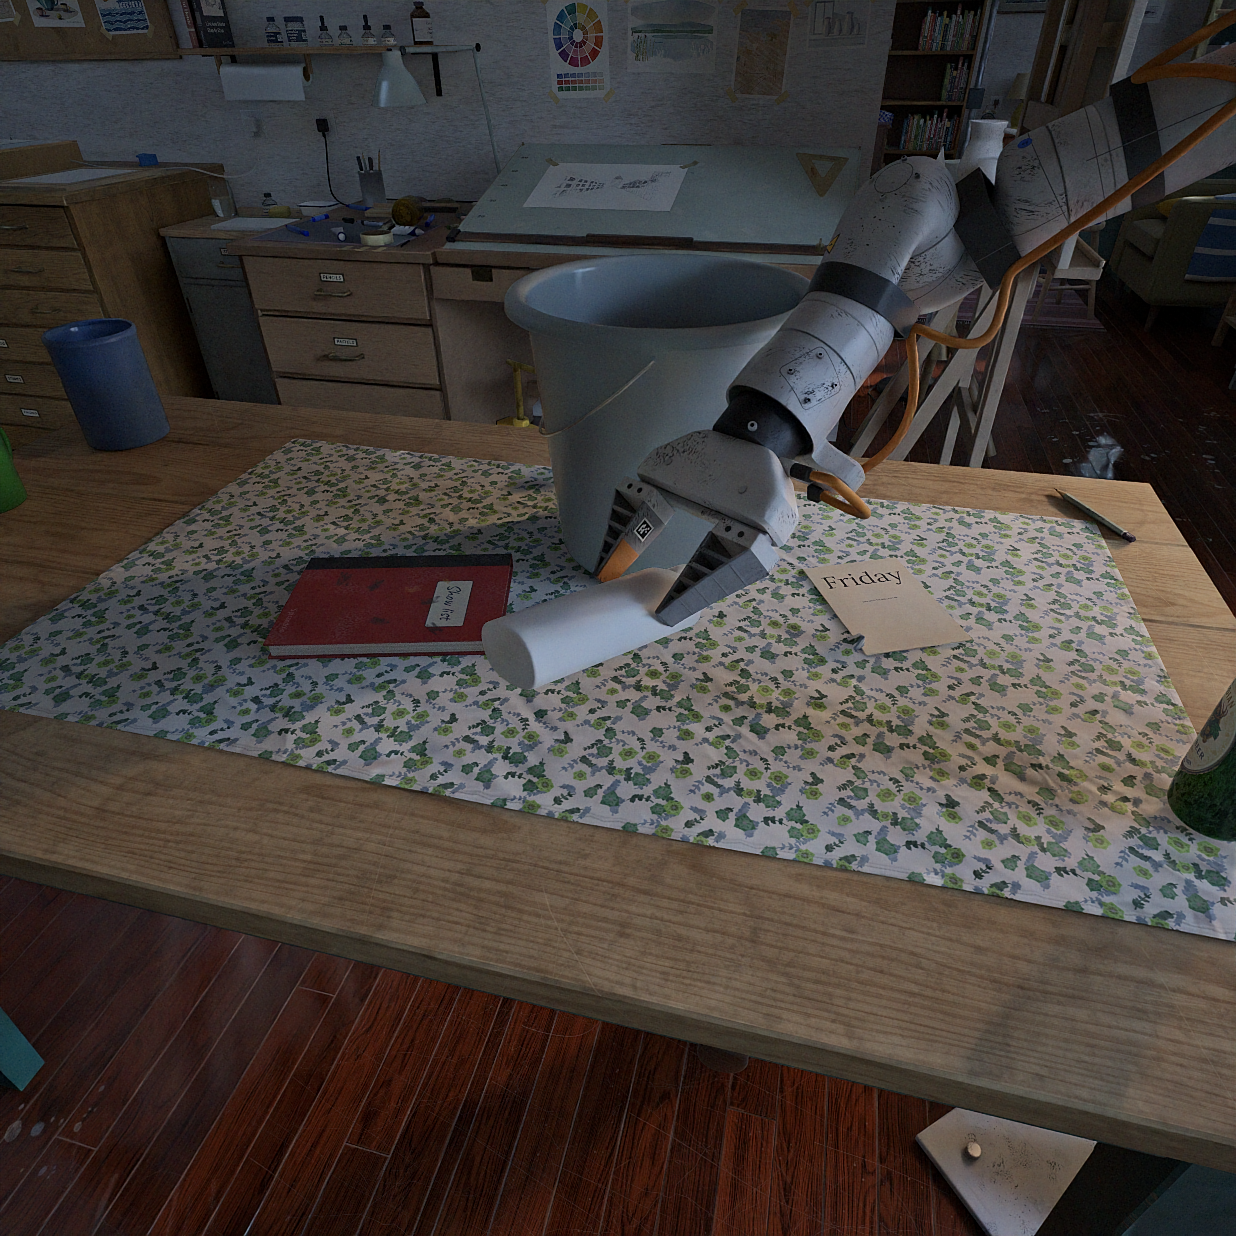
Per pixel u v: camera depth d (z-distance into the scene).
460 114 2.635
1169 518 0.922
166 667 0.719
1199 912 0.507
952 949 0.490
